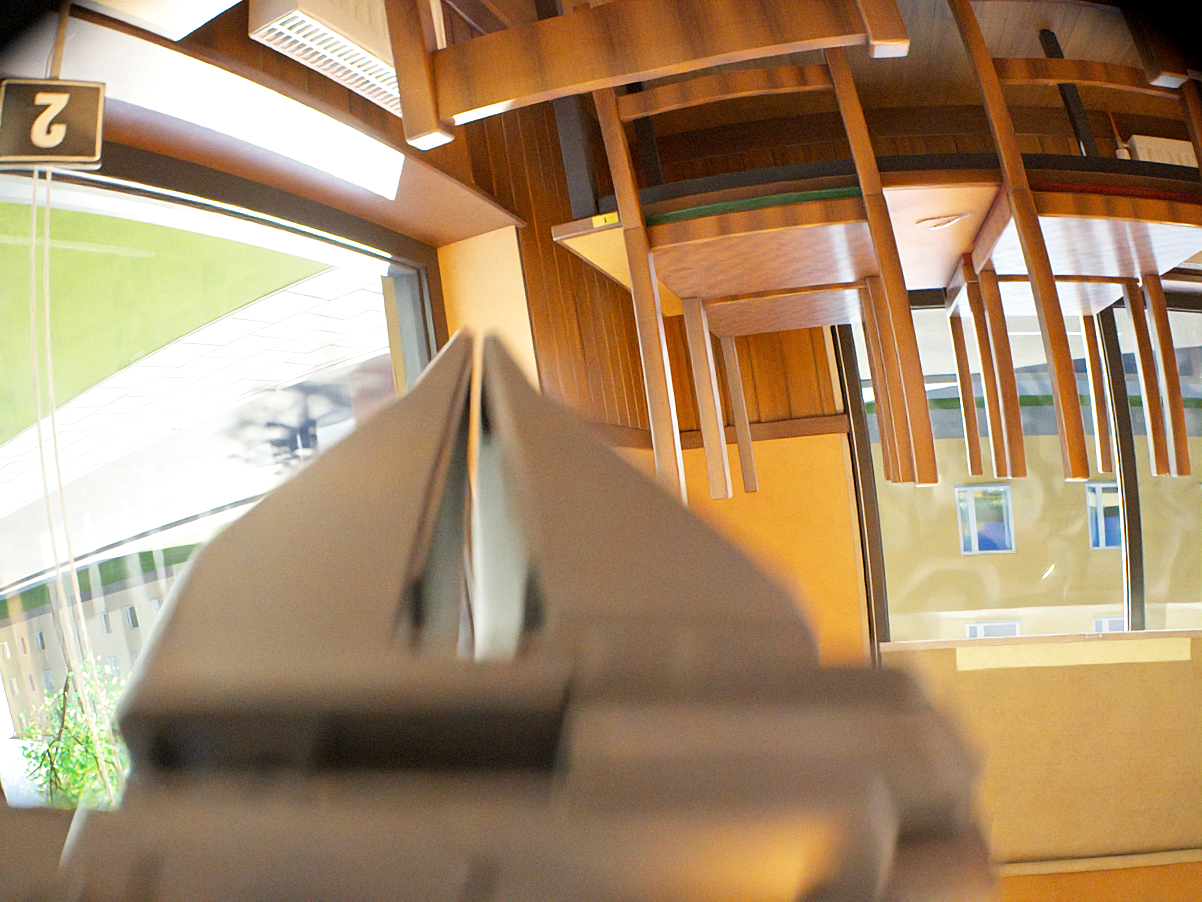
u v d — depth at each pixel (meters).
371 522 0.063
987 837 0.054
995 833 2.325
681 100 0.885
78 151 0.246
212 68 0.550
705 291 1.298
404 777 0.056
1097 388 1.516
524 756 0.056
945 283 1.487
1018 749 2.223
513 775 0.058
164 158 0.703
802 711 0.053
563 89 0.449
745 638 0.057
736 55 0.408
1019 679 2.162
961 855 0.053
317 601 0.054
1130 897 2.249
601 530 0.065
